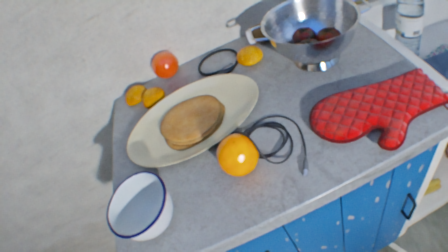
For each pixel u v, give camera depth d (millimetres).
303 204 502
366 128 541
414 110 536
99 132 905
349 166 524
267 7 837
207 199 548
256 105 670
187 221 529
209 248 490
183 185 581
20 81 645
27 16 541
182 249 496
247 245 553
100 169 1022
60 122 805
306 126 601
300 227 587
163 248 504
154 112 712
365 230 811
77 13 609
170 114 690
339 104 580
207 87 729
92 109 832
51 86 709
